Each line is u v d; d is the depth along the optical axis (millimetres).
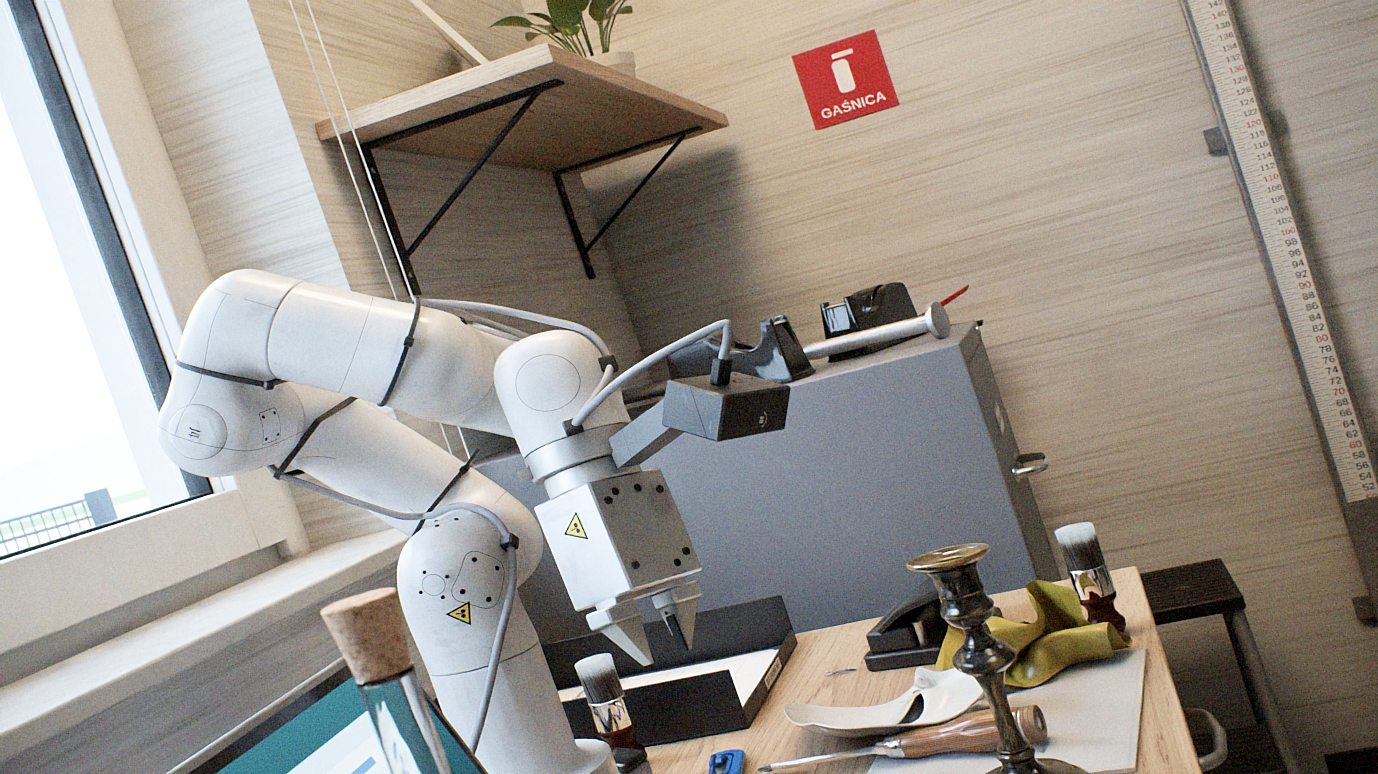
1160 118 2214
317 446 1029
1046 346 2311
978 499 1439
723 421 785
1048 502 2347
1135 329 2271
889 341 1708
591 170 2469
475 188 1973
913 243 2342
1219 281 2227
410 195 1755
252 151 1532
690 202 2431
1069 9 2225
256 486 1484
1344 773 2243
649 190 2447
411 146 1744
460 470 1038
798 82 2353
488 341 974
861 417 1458
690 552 895
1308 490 2238
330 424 1030
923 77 2299
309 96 1577
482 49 2186
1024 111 2266
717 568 1523
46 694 964
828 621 1500
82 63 1428
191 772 631
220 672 1118
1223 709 2323
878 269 2364
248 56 1517
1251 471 2256
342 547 1485
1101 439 2310
